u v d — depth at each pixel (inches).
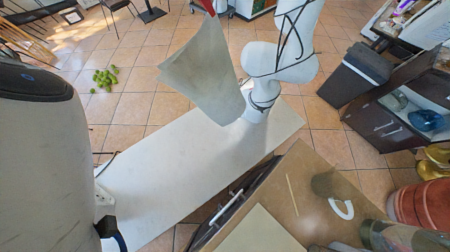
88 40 82.91
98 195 21.50
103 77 64.88
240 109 16.76
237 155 25.66
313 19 11.69
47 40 85.41
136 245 19.65
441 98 29.70
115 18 93.26
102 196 21.98
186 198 22.69
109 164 24.68
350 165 50.75
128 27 87.12
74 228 2.21
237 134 27.30
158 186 23.36
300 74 15.65
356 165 50.71
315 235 14.78
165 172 24.33
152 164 24.85
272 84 20.19
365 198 16.24
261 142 26.67
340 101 56.60
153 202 22.32
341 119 57.85
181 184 23.57
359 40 85.01
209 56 9.45
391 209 41.55
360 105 49.89
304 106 61.52
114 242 19.65
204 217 44.15
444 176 47.26
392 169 49.77
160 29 84.92
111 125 57.16
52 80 2.11
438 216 29.98
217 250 14.19
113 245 19.47
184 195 22.87
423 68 30.24
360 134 55.63
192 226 43.02
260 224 15.25
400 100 43.17
